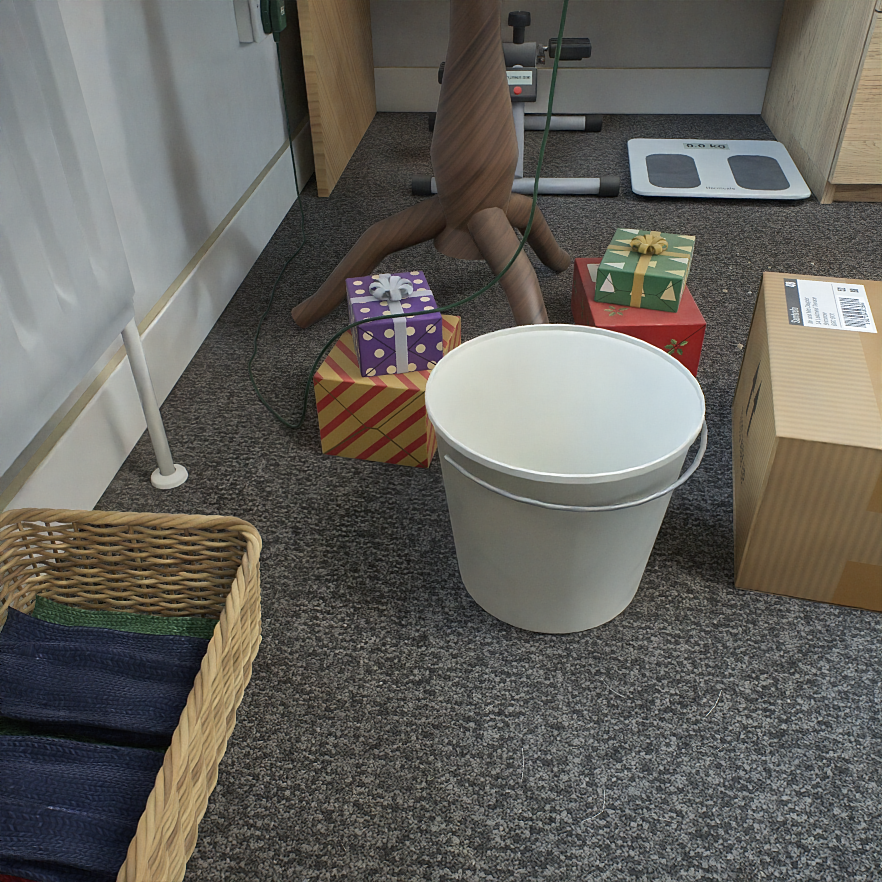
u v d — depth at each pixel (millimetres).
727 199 1497
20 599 734
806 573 721
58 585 710
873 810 586
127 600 753
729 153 1620
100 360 881
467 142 930
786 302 822
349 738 636
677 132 1809
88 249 653
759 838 571
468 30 881
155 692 599
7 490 728
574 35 1852
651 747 626
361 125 1802
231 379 1046
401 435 877
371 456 904
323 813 589
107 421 871
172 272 1048
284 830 580
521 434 793
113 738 588
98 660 616
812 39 1565
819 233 1370
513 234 973
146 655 617
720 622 721
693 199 1501
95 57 847
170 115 1024
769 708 652
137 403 936
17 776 541
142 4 942
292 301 1213
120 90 900
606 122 1878
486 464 593
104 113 869
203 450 930
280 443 938
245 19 1228
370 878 553
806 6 1612
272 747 632
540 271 1279
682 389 680
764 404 735
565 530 617
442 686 673
